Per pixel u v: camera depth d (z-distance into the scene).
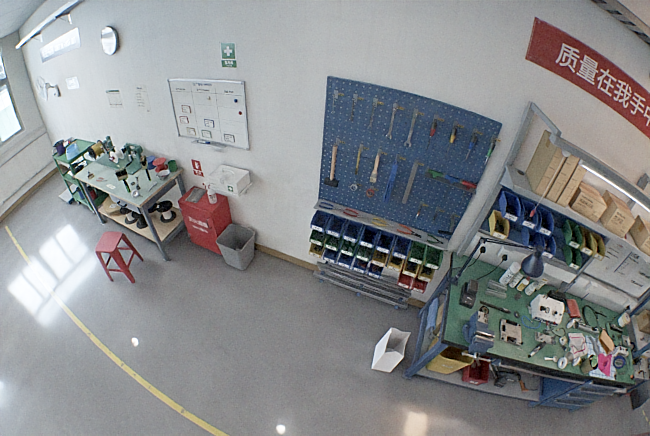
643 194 0.558
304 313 2.371
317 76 1.445
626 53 0.478
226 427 1.650
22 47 2.217
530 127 1.082
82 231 2.944
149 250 2.789
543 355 1.209
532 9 0.689
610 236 0.887
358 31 1.177
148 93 2.014
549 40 0.739
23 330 1.860
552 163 0.912
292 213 2.295
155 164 2.389
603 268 1.221
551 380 1.526
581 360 1.119
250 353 2.090
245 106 1.758
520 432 1.454
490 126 1.186
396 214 1.843
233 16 1.332
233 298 2.446
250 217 2.560
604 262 1.195
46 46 2.026
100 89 2.209
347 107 1.487
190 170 2.471
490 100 1.115
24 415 1.253
